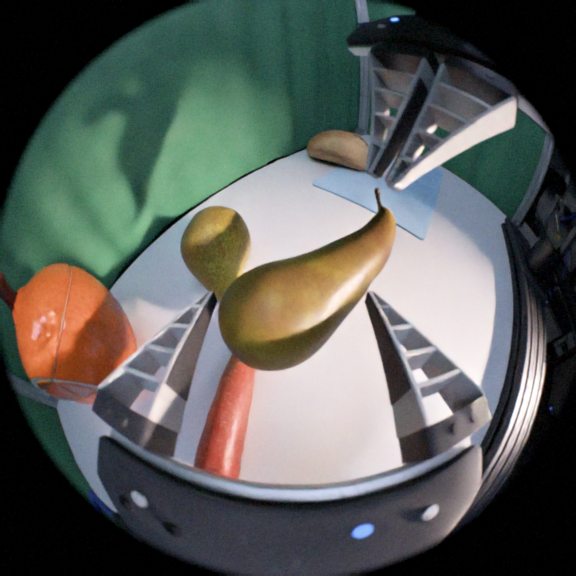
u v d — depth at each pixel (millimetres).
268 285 81
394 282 195
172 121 161
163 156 197
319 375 153
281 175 331
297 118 333
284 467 106
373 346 161
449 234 233
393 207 260
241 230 173
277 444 120
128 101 78
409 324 72
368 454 106
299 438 122
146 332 180
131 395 51
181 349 63
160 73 74
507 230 221
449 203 283
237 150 296
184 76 107
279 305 78
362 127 494
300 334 79
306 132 383
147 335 177
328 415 132
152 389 55
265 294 79
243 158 319
